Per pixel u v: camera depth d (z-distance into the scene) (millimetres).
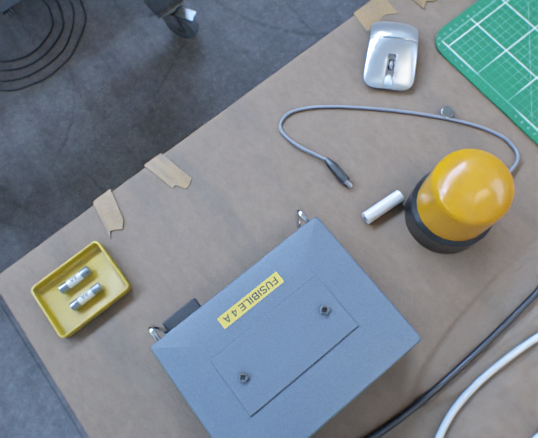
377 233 561
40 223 1381
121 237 574
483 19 629
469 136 589
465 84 608
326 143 595
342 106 603
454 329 528
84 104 1480
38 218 1386
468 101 601
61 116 1473
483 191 450
